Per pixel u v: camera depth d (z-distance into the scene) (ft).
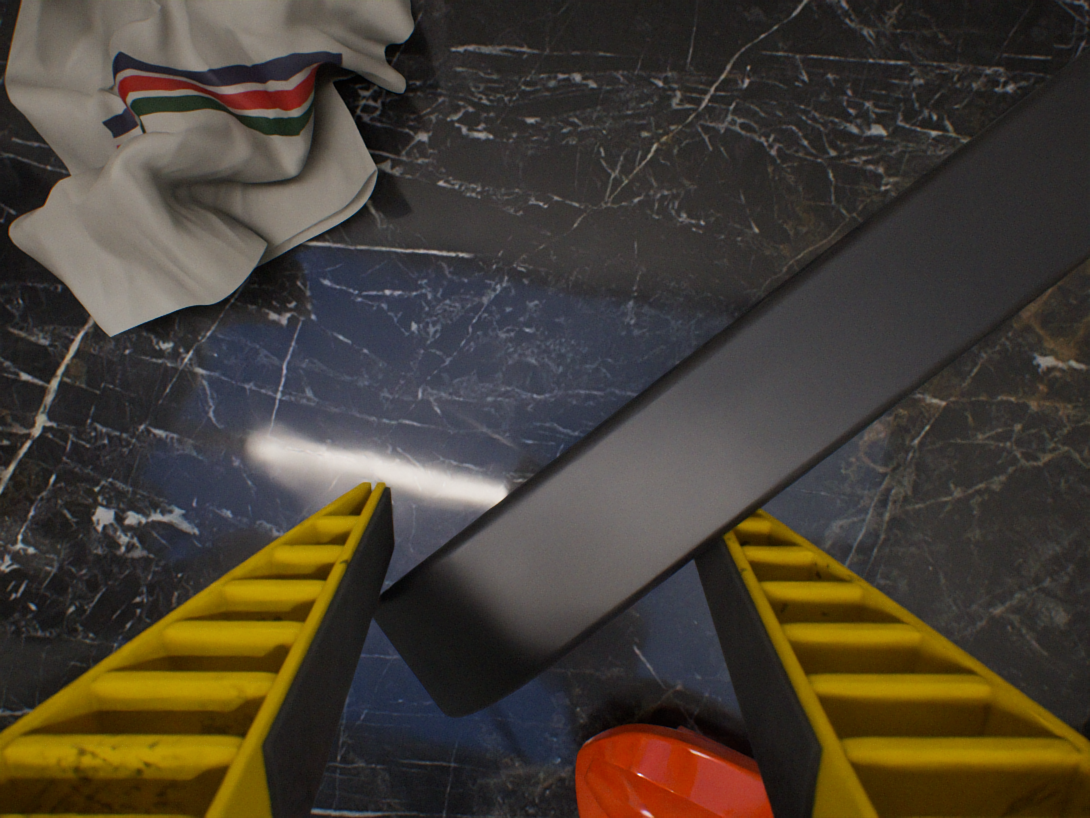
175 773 0.283
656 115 1.045
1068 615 0.995
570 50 1.055
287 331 1.069
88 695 0.314
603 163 1.048
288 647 0.352
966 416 1.009
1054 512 0.999
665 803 0.894
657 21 1.049
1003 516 1.003
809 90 1.033
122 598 1.073
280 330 1.070
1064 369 1.003
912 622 0.355
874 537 1.012
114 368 1.083
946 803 0.288
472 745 1.038
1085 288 1.004
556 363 1.045
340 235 1.068
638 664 1.027
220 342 1.074
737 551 0.418
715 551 0.445
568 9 1.057
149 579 1.072
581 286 1.045
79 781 0.285
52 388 1.088
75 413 1.085
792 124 1.034
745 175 1.036
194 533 1.069
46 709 0.297
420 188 1.063
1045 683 0.994
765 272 1.030
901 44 1.027
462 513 1.047
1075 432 1.000
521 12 1.061
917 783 0.285
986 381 1.009
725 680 1.019
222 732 0.323
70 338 1.088
